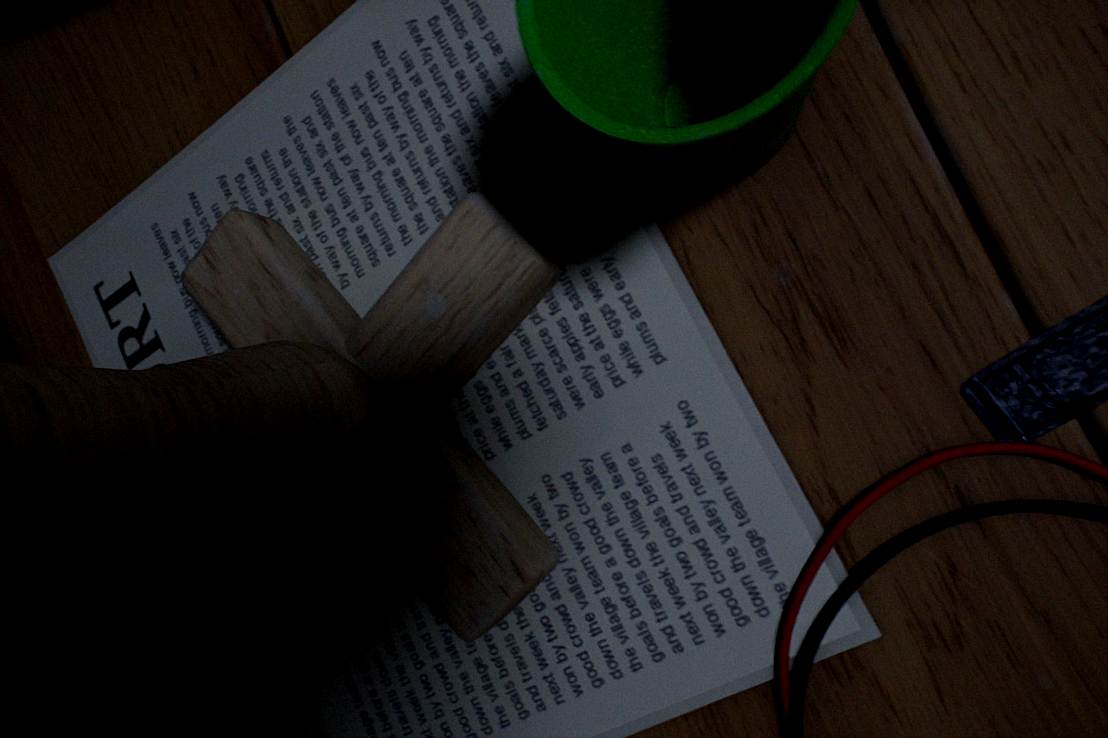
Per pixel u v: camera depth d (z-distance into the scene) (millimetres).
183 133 363
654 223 282
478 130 306
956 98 250
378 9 321
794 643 267
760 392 273
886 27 259
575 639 295
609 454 289
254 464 228
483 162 306
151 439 193
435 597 281
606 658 291
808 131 266
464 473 282
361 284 326
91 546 387
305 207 336
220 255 313
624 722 289
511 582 270
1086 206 239
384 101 321
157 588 373
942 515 253
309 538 313
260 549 309
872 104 259
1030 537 245
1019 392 242
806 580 261
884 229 258
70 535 393
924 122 260
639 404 285
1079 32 240
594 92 213
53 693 359
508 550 271
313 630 337
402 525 285
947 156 254
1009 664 248
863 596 262
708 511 276
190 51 361
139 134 372
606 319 289
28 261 399
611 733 291
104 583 384
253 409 224
